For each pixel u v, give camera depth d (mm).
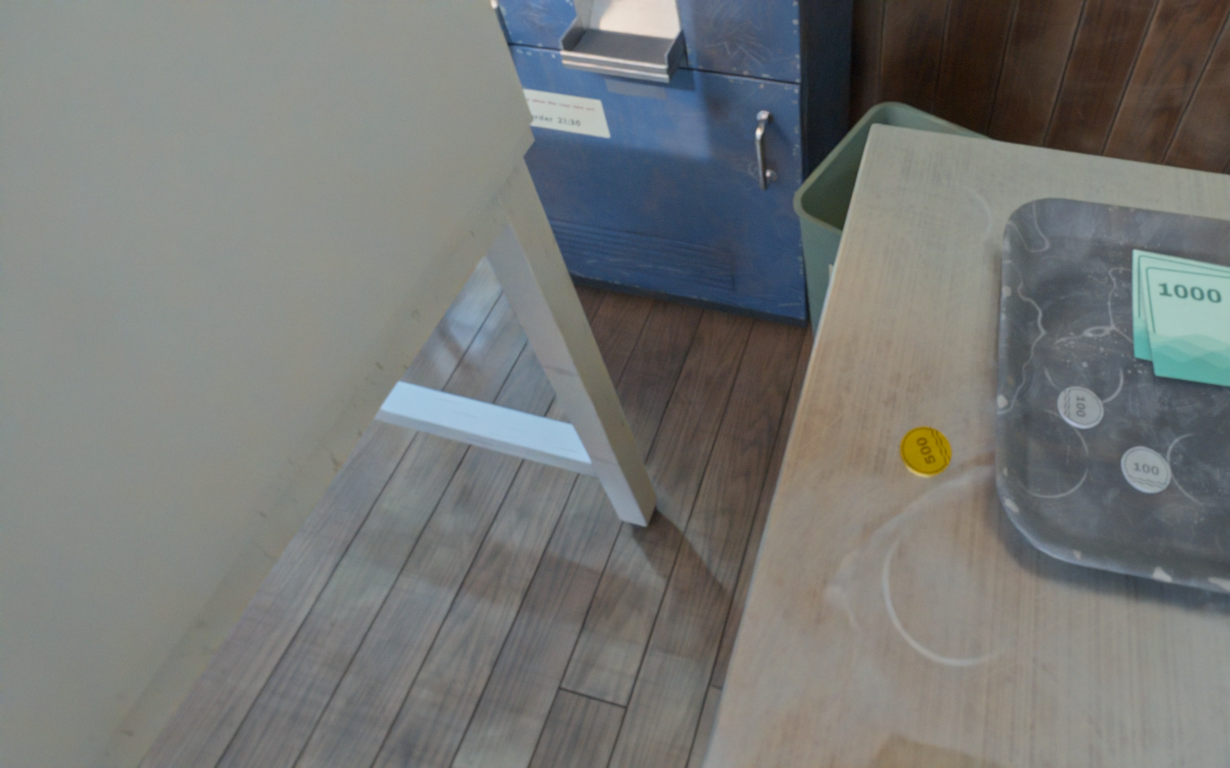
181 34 348
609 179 1210
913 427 405
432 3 503
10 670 325
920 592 351
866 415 410
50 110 303
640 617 1128
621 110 1090
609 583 1160
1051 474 383
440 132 533
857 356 434
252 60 385
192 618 414
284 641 1114
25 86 294
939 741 314
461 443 1313
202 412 392
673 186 1185
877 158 539
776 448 1298
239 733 1040
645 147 1135
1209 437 395
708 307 1481
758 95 1009
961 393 418
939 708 321
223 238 386
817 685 327
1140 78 1300
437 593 1154
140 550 372
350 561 1187
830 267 1002
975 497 380
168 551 387
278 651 1105
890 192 518
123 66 327
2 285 298
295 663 1095
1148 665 331
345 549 1199
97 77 318
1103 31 1253
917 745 313
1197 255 473
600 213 1281
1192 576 337
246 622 1132
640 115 1089
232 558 433
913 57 1376
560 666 1087
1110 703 322
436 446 1310
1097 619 343
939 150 544
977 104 1419
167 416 373
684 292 1396
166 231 357
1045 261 472
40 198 305
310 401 461
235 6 371
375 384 537
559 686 1078
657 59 961
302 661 1096
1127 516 369
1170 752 310
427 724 1044
